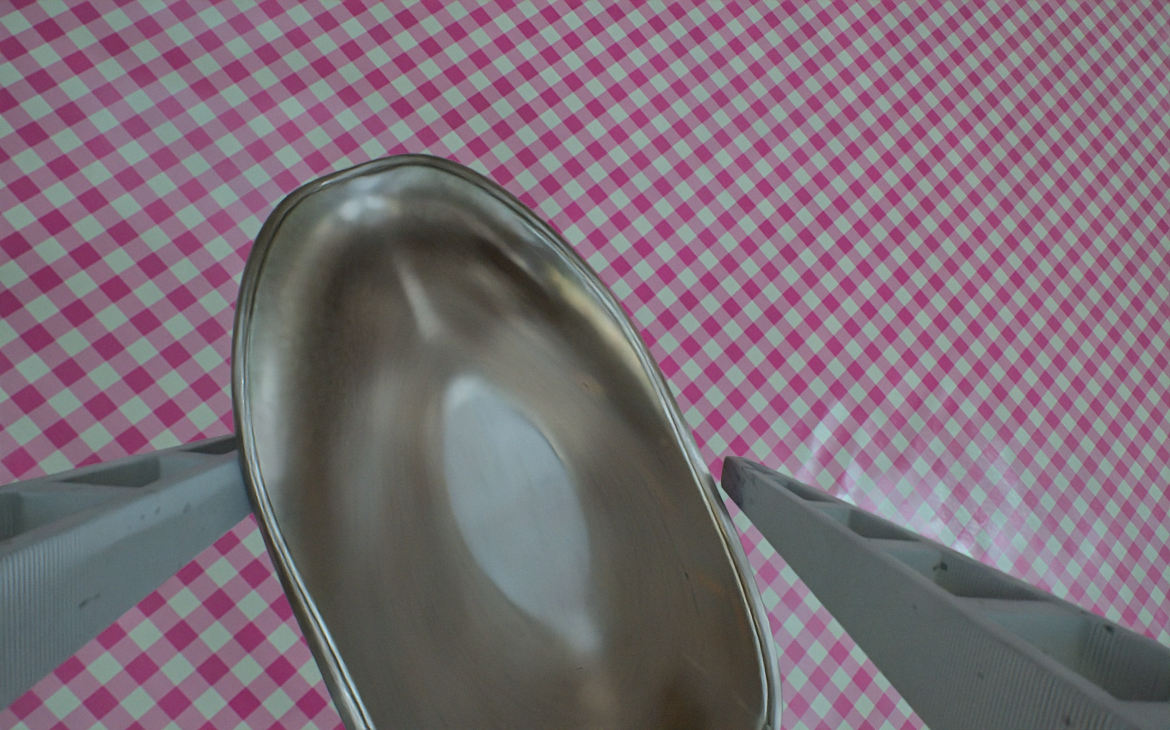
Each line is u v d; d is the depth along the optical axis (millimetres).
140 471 61
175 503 55
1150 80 279
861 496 204
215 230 168
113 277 160
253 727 150
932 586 51
